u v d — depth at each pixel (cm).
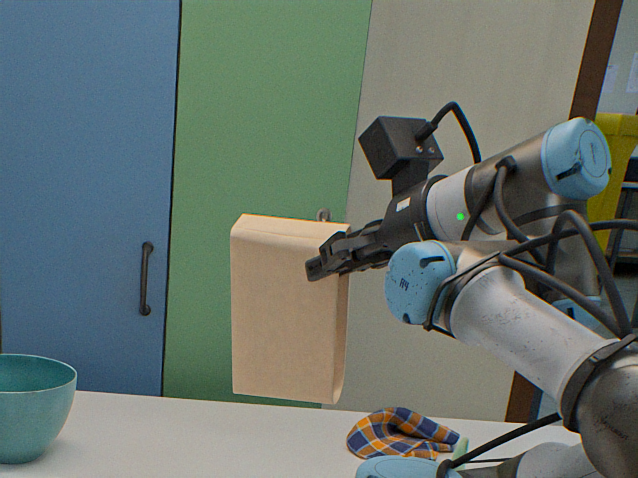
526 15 193.4
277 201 165.3
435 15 194.1
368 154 90.3
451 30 194.9
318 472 139.9
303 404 178.2
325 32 155.7
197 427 154.7
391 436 152.2
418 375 220.4
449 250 73.1
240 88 159.2
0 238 170.1
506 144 201.8
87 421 153.4
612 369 61.0
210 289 171.3
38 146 164.2
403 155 88.2
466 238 84.4
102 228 168.5
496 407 222.2
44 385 141.5
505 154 80.9
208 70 158.5
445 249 72.9
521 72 197.0
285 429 157.0
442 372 219.8
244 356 109.8
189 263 169.9
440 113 88.3
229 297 171.6
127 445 144.5
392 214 89.0
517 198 79.4
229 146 162.5
